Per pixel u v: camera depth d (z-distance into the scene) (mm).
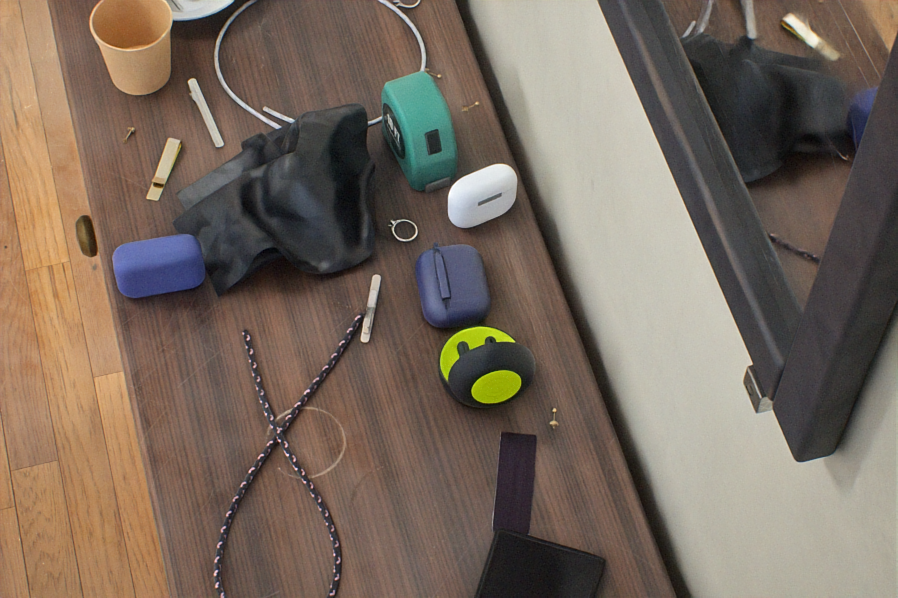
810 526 937
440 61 1423
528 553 1177
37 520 2073
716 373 1039
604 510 1209
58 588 2027
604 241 1222
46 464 2113
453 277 1280
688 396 1105
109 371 2185
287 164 1288
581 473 1224
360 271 1310
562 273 1364
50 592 2024
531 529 1200
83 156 1362
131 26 1400
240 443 1229
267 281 1303
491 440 1236
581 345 1282
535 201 1400
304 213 1299
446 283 1275
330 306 1293
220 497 1206
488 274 1312
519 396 1256
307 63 1418
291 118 1387
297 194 1293
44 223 2303
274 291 1299
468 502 1210
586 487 1218
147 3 1382
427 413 1246
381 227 1333
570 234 1312
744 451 1019
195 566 1178
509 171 1308
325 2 1454
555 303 1300
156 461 1220
